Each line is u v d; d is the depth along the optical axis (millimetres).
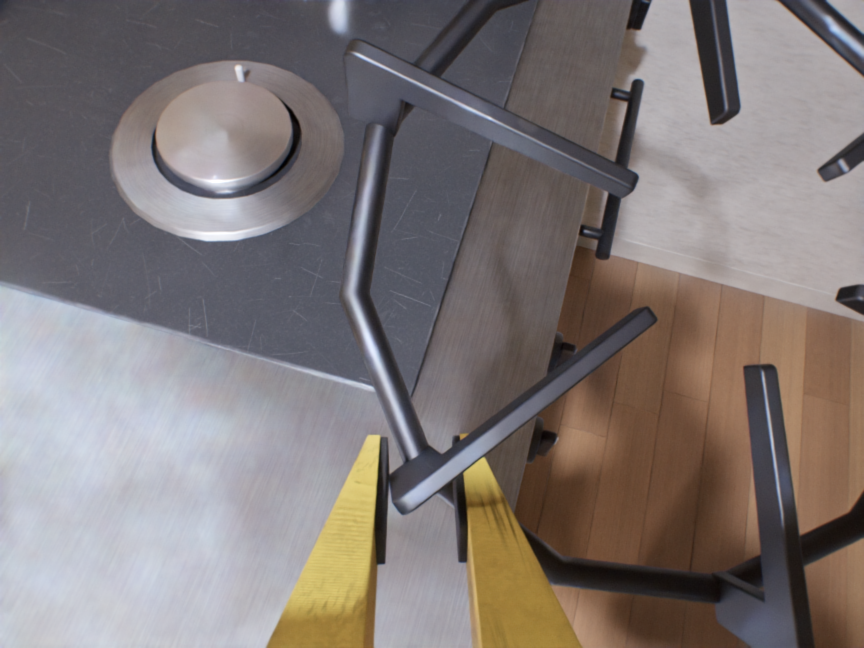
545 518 1249
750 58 1023
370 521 152
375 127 191
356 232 189
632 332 162
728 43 170
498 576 138
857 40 213
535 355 443
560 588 1199
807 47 985
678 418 1350
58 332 430
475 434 160
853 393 1397
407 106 194
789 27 967
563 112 535
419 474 161
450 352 440
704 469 1308
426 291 452
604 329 1426
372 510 155
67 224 457
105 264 446
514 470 410
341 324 438
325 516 391
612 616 1184
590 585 191
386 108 178
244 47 536
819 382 1403
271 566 378
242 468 400
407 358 430
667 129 1177
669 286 1481
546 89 545
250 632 363
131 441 403
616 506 1267
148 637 359
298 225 468
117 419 408
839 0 917
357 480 165
